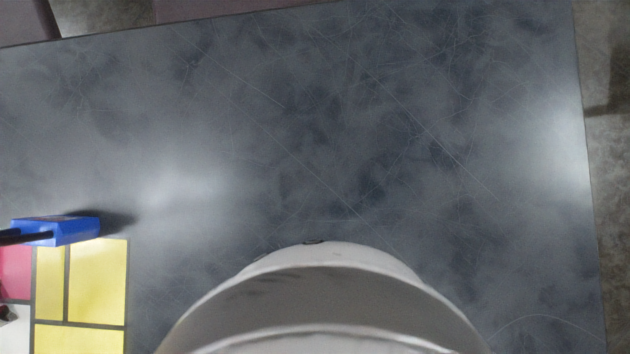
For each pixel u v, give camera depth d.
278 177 0.277
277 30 0.275
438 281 0.275
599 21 0.984
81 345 0.285
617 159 0.990
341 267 0.059
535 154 0.271
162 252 0.281
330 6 0.274
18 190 0.284
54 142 0.282
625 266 0.995
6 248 0.285
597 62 0.987
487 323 0.275
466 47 0.271
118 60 0.279
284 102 0.276
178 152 0.279
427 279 0.275
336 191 0.276
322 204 0.277
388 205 0.275
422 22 0.272
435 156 0.273
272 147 0.277
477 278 0.274
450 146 0.273
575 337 0.273
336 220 0.277
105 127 0.281
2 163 0.284
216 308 0.053
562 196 0.271
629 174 0.990
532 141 0.271
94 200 0.282
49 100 0.282
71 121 0.282
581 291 0.272
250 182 0.278
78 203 0.283
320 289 0.050
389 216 0.275
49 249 0.284
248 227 0.279
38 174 0.283
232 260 0.280
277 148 0.277
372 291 0.052
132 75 0.279
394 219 0.275
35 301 0.285
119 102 0.280
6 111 0.283
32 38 0.566
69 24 1.030
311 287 0.051
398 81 0.273
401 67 0.273
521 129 0.271
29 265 0.285
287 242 0.278
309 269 0.058
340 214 0.277
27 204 0.284
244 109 0.277
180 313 0.282
